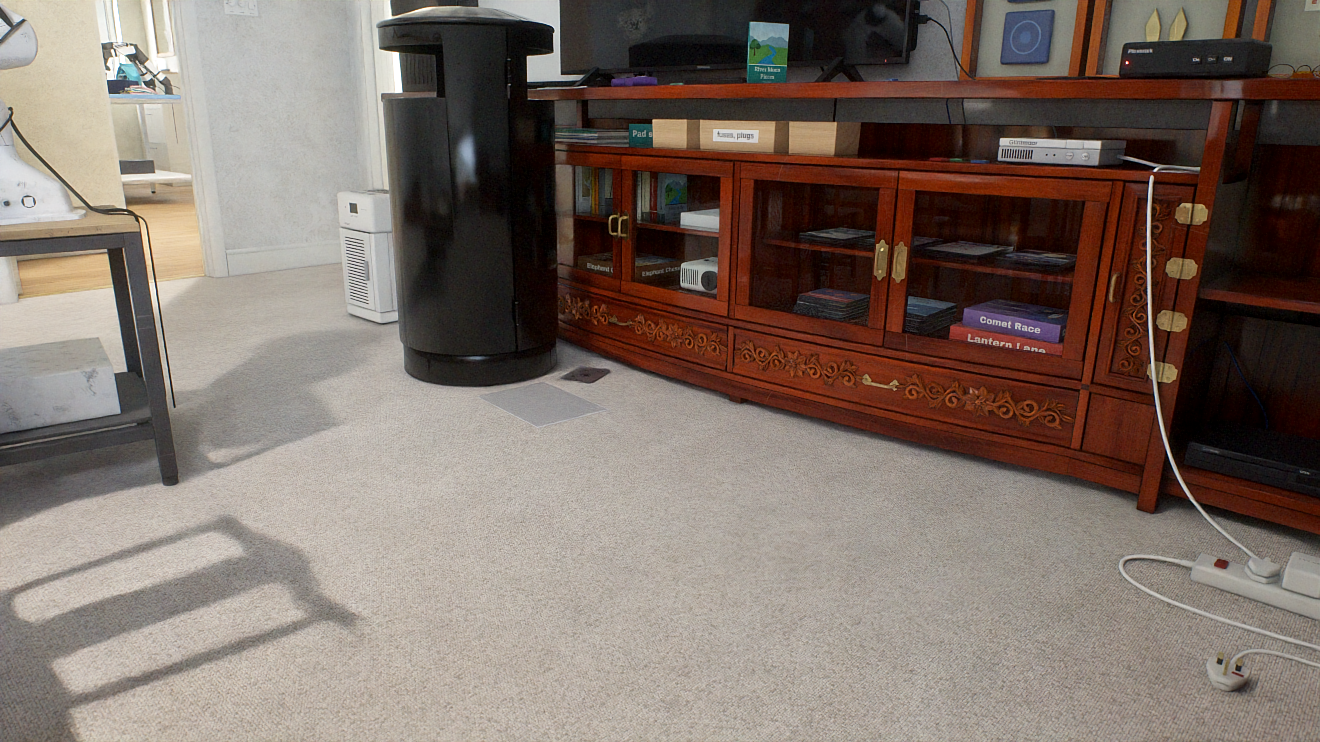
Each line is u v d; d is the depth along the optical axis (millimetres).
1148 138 1810
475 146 2182
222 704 1087
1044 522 1612
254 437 1989
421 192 2228
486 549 1490
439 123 2161
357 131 4256
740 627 1270
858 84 1813
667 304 2342
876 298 1906
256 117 3908
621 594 1355
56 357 1720
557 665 1177
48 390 1607
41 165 4301
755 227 2096
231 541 1504
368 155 4209
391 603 1321
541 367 2469
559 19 2890
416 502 1667
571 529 1566
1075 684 1145
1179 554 1494
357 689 1121
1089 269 1638
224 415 2131
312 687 1123
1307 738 1042
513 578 1398
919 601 1343
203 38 3677
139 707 1078
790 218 2271
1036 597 1356
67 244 1521
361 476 1783
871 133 2250
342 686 1127
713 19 2330
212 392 2305
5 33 1534
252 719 1061
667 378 2476
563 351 2746
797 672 1168
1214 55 1433
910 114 2271
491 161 2205
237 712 1073
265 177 3994
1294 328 1698
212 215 3841
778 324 2088
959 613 1311
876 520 1614
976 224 2106
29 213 1593
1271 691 1130
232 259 3947
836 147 1981
